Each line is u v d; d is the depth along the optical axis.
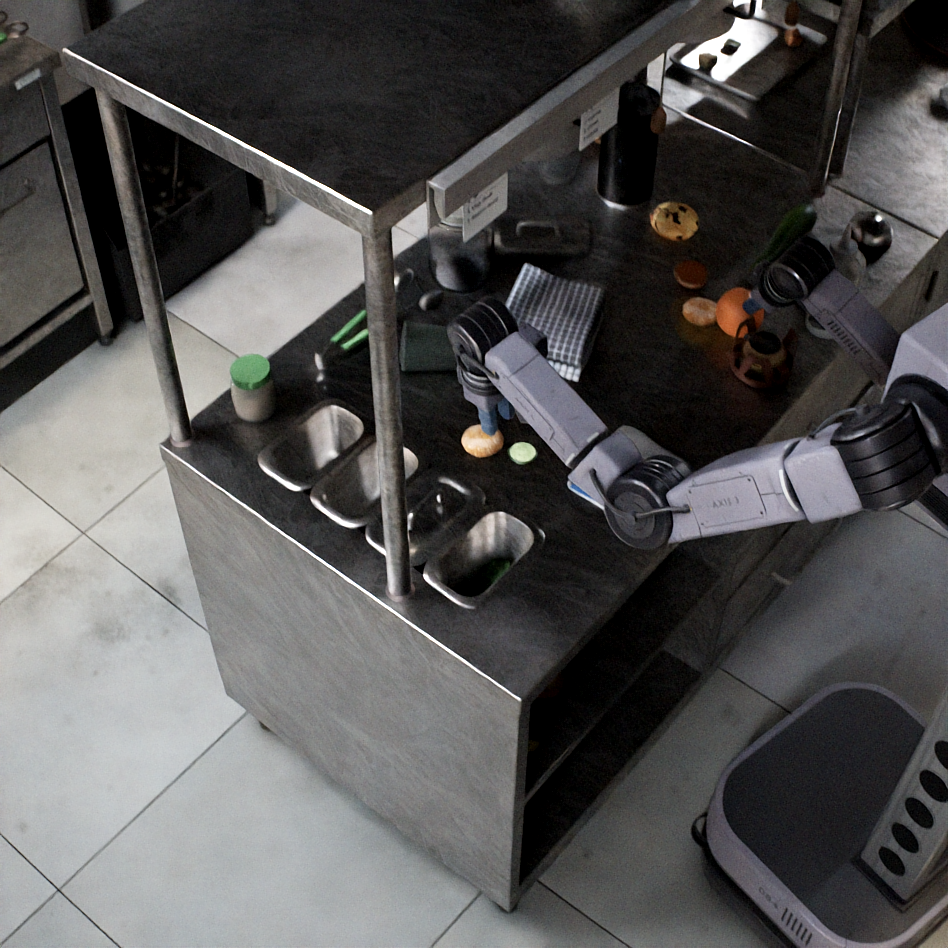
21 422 3.345
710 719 2.824
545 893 2.592
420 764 2.265
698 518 1.719
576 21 1.649
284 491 2.108
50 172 3.066
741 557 2.450
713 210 2.509
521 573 2.011
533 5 1.672
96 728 2.817
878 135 2.657
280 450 2.170
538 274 2.301
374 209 1.429
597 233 2.469
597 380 2.246
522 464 2.135
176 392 2.082
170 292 3.587
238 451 2.158
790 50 2.836
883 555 3.077
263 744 2.796
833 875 2.330
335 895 2.592
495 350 1.833
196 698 2.863
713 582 2.426
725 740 2.793
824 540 2.736
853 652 2.919
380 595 1.989
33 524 3.149
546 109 1.545
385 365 1.633
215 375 3.435
